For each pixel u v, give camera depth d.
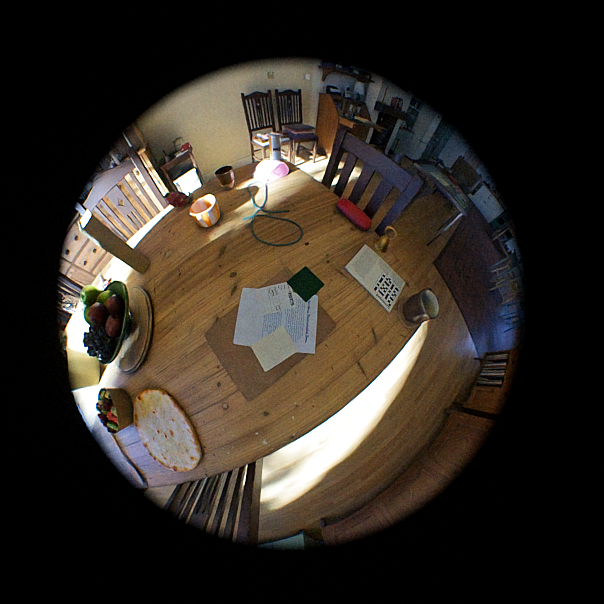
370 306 0.395
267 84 0.755
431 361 1.050
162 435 0.259
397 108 1.051
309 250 0.439
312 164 1.824
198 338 0.360
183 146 0.874
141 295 0.362
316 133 1.695
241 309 0.381
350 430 0.907
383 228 0.468
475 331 1.129
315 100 1.136
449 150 2.234
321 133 1.630
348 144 0.387
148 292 0.393
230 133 1.210
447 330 1.136
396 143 2.044
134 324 0.334
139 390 0.298
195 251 0.436
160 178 0.938
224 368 0.339
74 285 0.328
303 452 0.855
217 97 0.694
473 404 0.638
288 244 0.439
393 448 0.826
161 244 0.450
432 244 1.467
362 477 0.753
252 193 0.518
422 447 0.790
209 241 0.447
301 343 0.362
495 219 1.903
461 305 1.228
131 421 0.251
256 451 0.281
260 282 0.407
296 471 0.797
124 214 0.407
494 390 0.500
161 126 0.635
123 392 0.276
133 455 0.212
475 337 1.106
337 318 0.384
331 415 0.315
